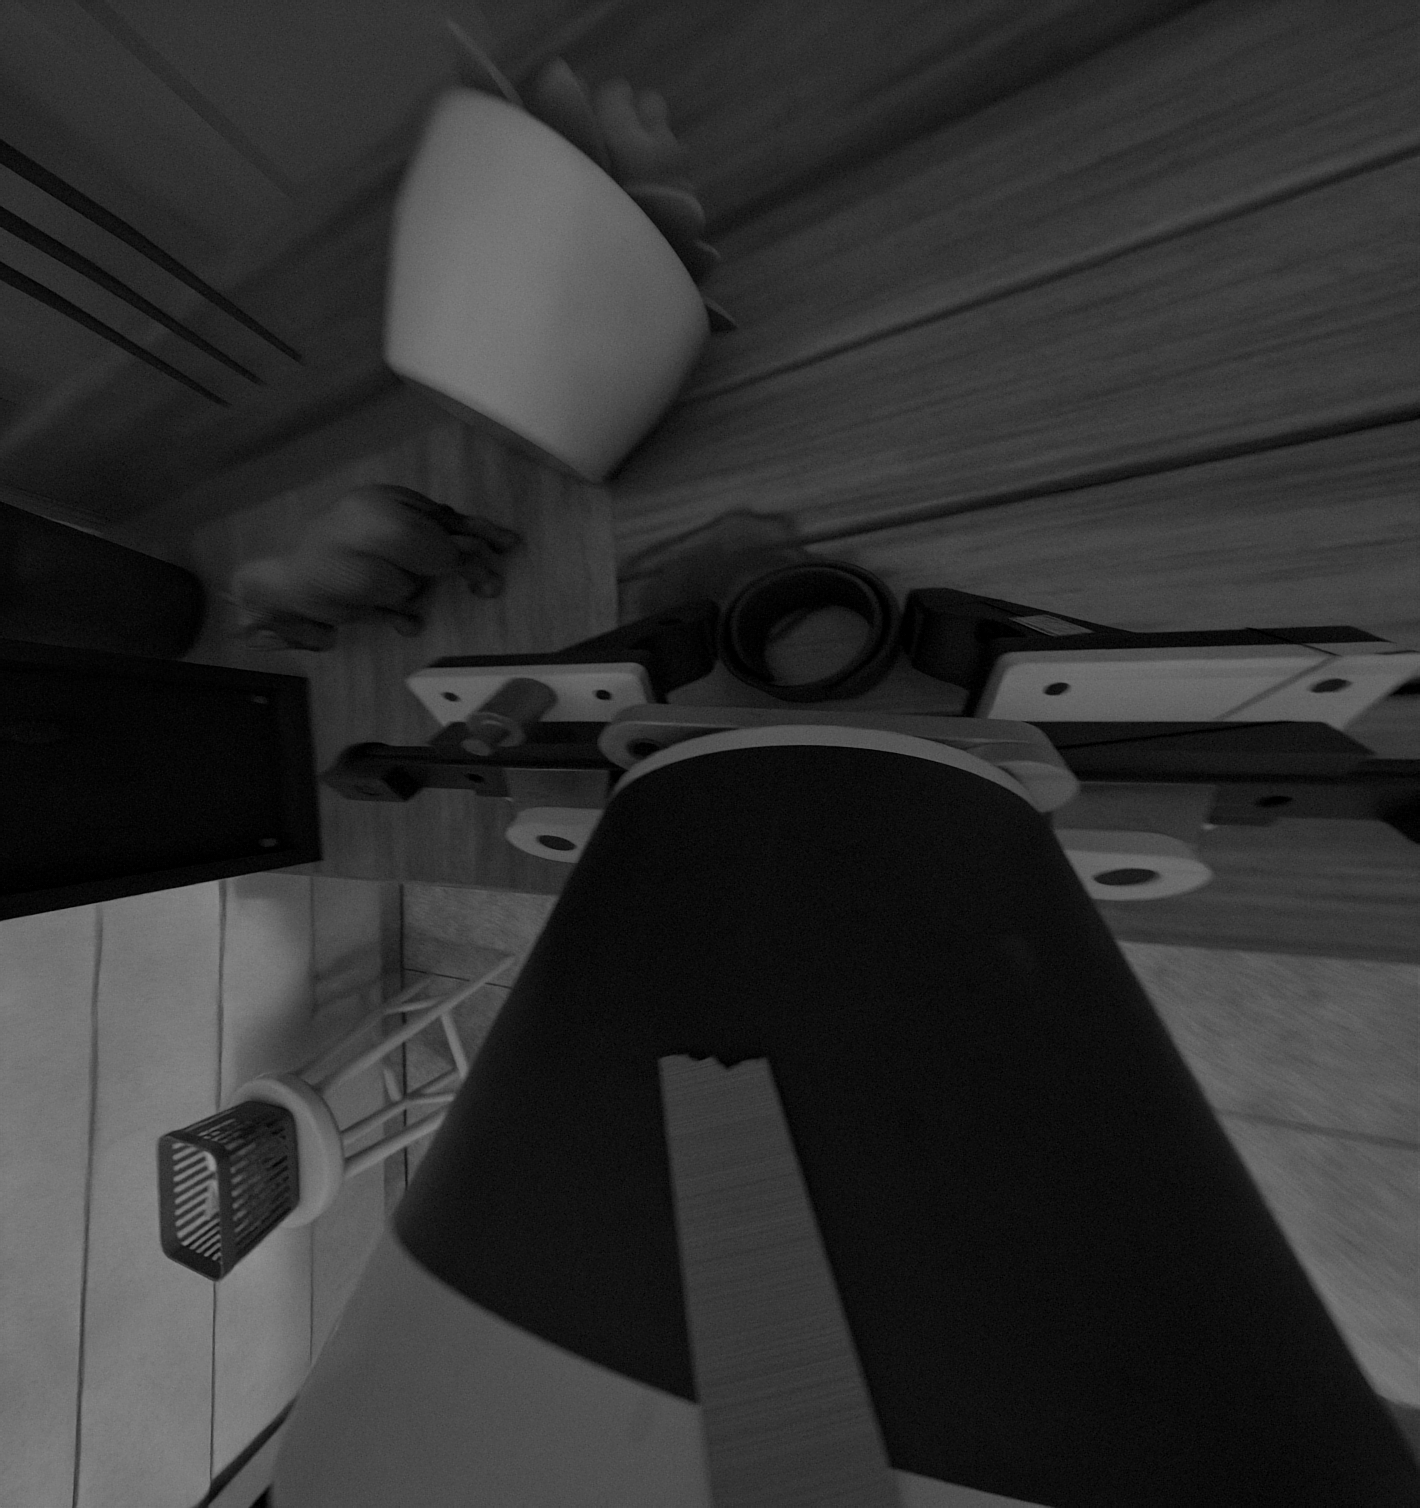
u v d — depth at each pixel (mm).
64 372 277
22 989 759
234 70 162
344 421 250
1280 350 114
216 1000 963
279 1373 995
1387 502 105
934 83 138
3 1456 703
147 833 189
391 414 236
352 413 248
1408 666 54
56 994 787
